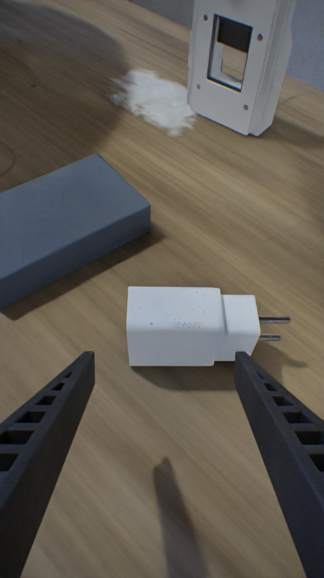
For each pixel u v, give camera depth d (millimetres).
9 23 478
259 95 336
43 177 281
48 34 465
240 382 148
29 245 245
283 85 419
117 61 434
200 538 183
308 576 77
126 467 199
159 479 196
